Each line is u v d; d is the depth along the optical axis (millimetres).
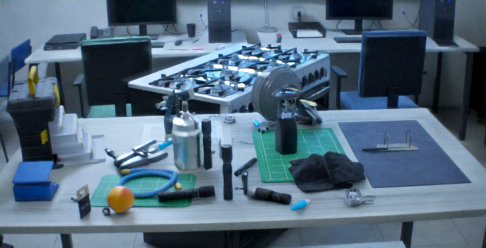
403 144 2095
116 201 1635
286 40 4522
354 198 1681
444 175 1855
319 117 2317
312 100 3201
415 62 3705
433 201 1699
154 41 4594
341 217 1632
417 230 3306
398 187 1793
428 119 2354
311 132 2232
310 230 3351
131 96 2938
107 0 4572
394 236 3256
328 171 1813
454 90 5261
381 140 2146
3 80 4048
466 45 4353
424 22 4657
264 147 2104
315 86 3339
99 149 2120
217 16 4371
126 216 1659
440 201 1698
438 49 4262
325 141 2145
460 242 3162
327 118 2385
